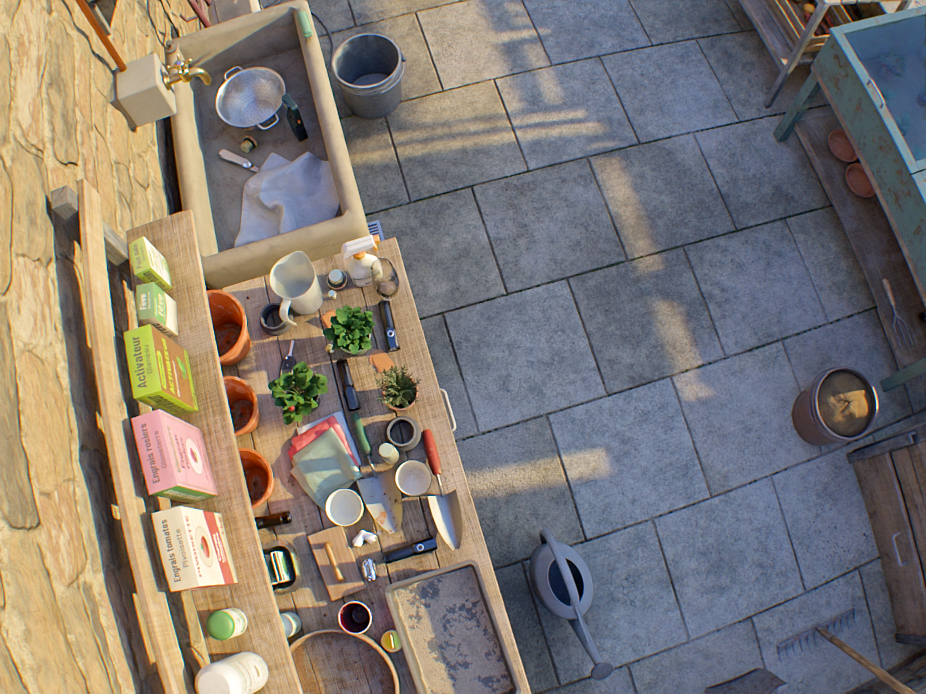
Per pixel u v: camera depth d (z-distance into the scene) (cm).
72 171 145.1
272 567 172.9
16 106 120.3
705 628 253.1
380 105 302.5
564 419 275.9
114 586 115.3
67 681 86.8
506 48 321.9
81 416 122.2
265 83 241.6
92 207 132.6
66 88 145.3
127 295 161.9
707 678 247.7
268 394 190.2
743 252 293.0
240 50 243.4
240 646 130.4
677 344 282.9
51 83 139.0
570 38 323.2
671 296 288.3
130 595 118.9
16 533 89.0
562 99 313.8
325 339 194.4
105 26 180.1
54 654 86.7
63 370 121.5
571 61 319.4
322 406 189.2
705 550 261.2
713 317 285.6
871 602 252.3
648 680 248.5
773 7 290.8
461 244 295.7
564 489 268.8
